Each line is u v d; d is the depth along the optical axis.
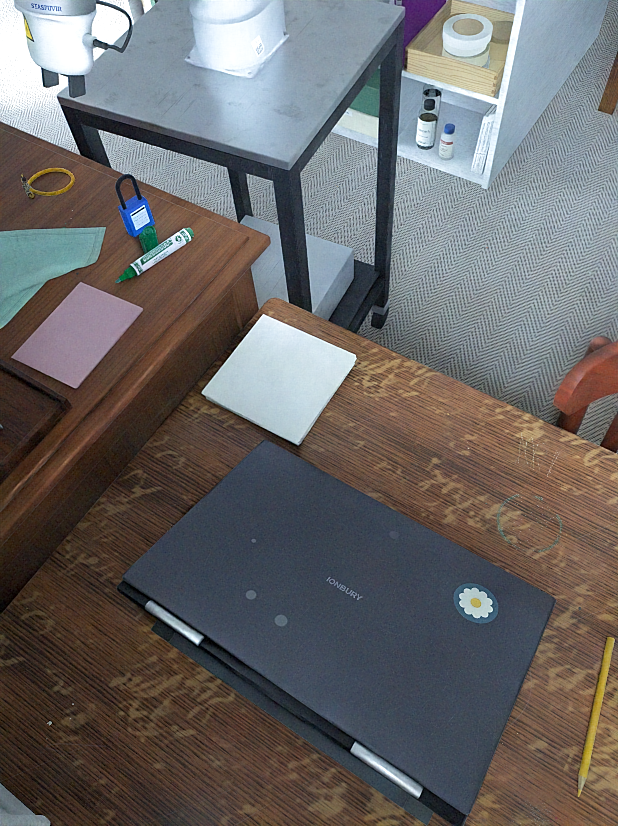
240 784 0.665
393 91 1.245
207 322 0.969
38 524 0.838
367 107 2.143
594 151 2.163
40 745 0.695
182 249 0.939
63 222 0.982
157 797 0.664
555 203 2.053
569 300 1.857
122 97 1.058
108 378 0.832
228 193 2.168
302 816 0.648
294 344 0.923
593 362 0.805
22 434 0.789
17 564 0.846
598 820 0.631
